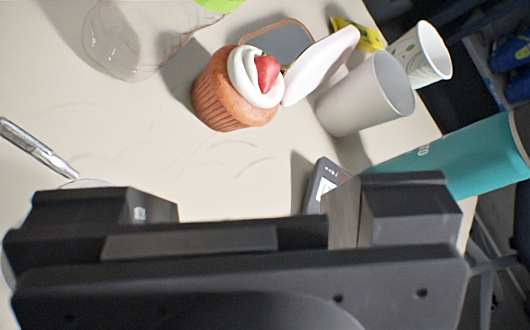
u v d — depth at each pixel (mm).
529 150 474
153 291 110
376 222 134
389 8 1980
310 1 671
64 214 133
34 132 329
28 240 119
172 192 395
